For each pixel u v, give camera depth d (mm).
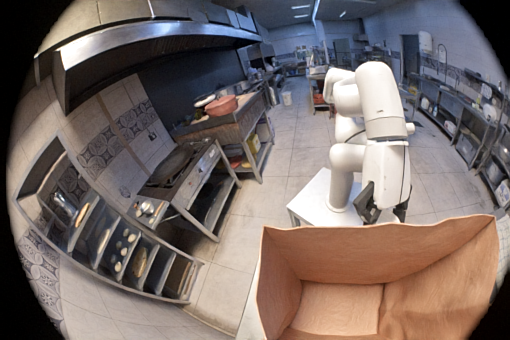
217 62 2366
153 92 1271
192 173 1145
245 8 2313
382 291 227
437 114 1643
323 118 2756
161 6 576
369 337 138
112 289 441
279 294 129
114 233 791
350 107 251
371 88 166
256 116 1745
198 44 1645
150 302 684
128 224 826
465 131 946
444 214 773
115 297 386
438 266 84
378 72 149
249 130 1561
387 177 168
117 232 791
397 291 163
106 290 369
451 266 57
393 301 154
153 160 1396
